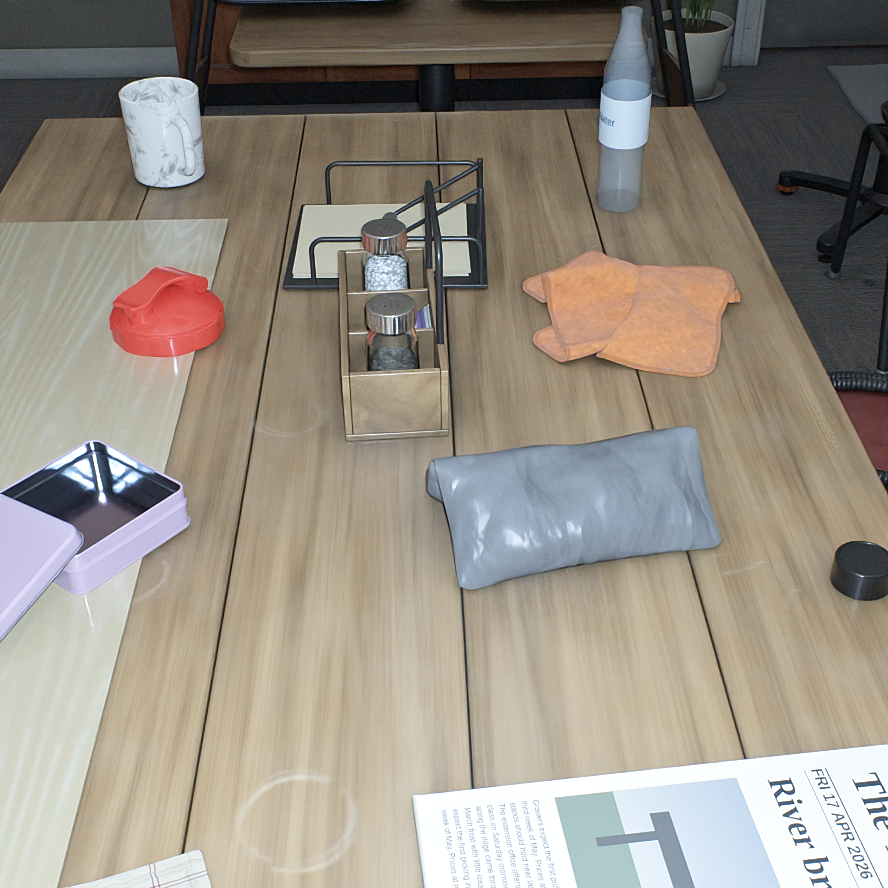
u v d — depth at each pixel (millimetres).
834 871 690
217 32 3966
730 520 941
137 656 834
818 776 742
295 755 765
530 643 839
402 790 743
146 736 778
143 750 769
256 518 949
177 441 1030
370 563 906
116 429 1040
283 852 709
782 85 4278
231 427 1046
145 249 1301
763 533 928
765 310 1192
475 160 1483
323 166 1474
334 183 1435
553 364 1119
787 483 976
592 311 1179
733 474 986
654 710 791
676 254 1286
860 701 795
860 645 835
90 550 868
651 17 4346
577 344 1118
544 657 829
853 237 3364
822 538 923
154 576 897
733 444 1019
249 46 2344
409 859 704
